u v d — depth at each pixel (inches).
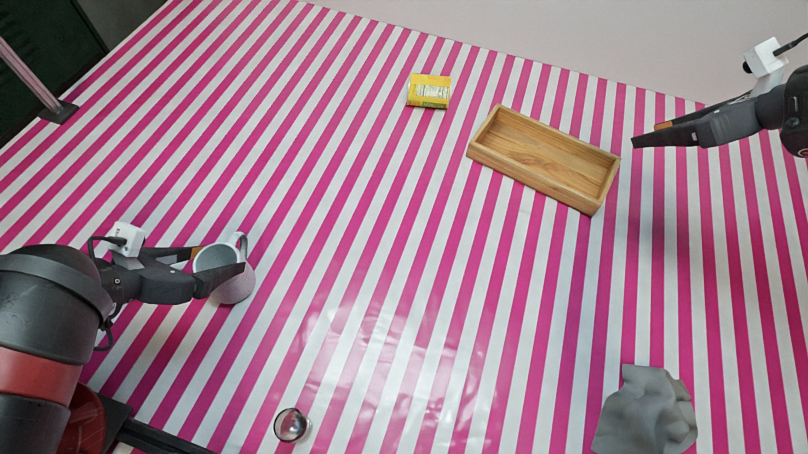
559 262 32.47
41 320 11.57
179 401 26.06
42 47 62.15
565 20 40.37
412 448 25.38
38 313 11.61
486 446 25.64
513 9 41.12
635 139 25.66
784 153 39.73
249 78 41.27
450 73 43.20
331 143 37.50
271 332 28.54
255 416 25.84
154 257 24.09
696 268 32.83
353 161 36.57
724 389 28.16
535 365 28.32
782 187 37.55
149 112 38.28
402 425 26.00
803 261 33.67
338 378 27.23
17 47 59.09
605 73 43.48
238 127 37.91
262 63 42.49
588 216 34.85
